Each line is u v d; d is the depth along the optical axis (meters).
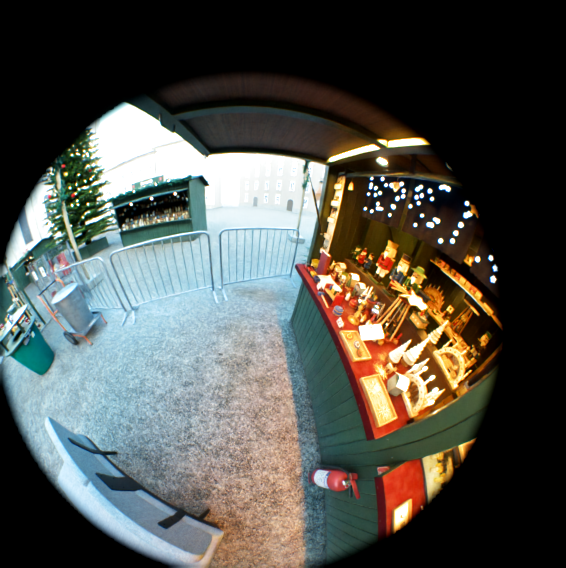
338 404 0.906
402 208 0.512
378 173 0.458
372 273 1.581
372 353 0.697
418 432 0.283
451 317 1.047
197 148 0.586
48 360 1.137
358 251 1.255
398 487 0.205
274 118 0.304
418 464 0.237
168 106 0.149
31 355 0.799
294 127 0.360
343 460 0.676
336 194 0.947
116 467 0.544
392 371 0.605
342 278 1.247
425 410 0.408
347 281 1.269
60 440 0.275
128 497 0.317
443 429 0.181
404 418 0.414
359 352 0.673
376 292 1.009
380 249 1.339
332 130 0.302
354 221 1.172
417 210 0.408
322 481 0.603
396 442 0.369
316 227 1.258
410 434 0.316
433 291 1.298
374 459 0.448
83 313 1.477
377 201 0.697
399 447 0.342
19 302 1.077
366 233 1.191
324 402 1.107
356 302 0.957
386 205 0.628
